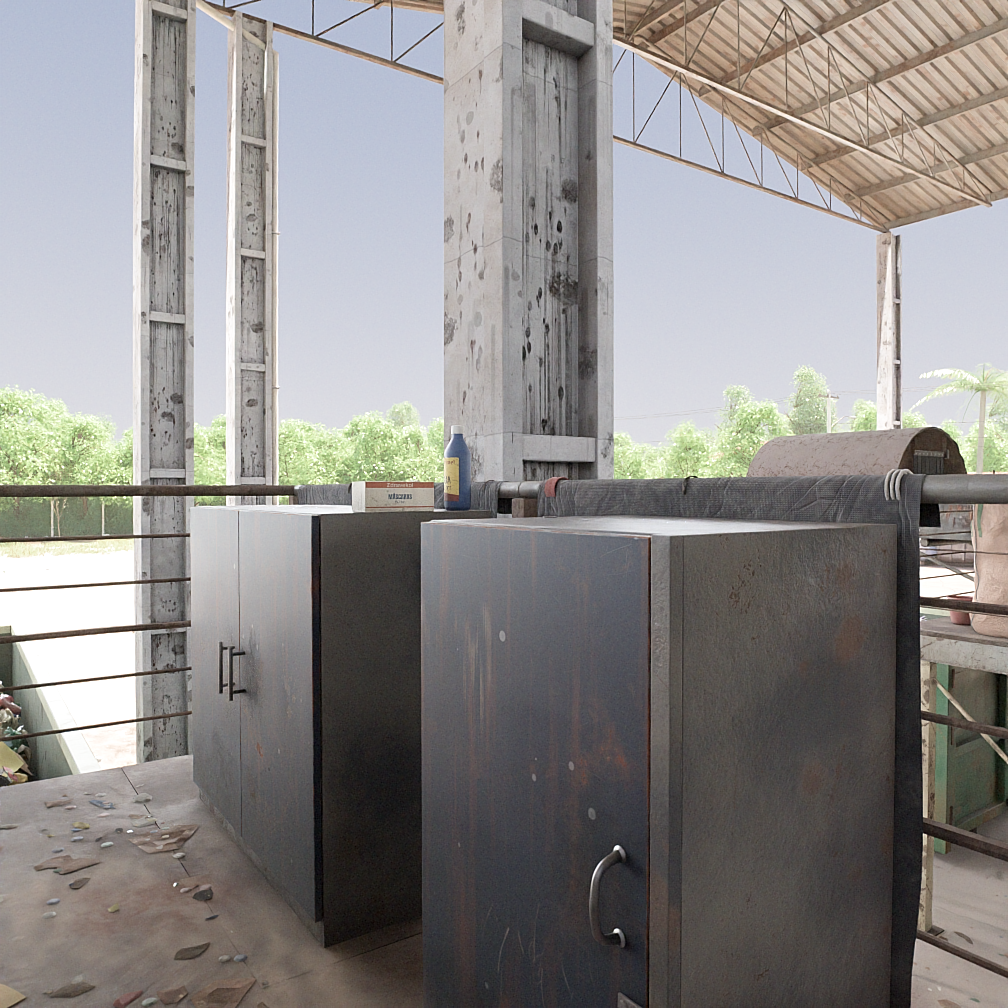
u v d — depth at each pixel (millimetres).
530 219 2600
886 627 1123
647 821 904
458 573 1233
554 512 1818
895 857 1149
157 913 1881
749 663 952
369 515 1798
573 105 2700
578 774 1002
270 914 1883
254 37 9687
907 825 1138
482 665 1180
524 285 2588
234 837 2283
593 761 979
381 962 1691
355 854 1783
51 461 47076
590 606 982
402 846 1850
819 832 1037
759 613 962
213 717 2374
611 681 952
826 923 1049
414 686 1866
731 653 933
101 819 2424
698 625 900
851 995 1086
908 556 1144
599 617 969
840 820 1064
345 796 1769
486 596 1170
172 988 1592
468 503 1971
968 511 6435
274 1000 1558
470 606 1205
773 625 977
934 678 5697
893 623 1134
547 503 1841
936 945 1157
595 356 2645
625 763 933
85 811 2483
